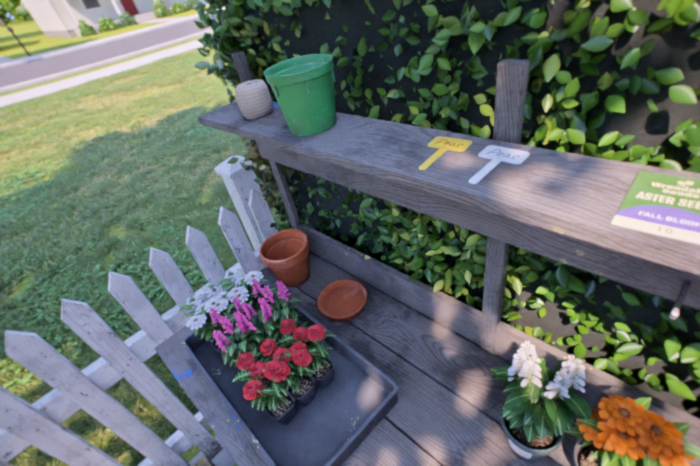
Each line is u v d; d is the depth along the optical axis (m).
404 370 0.894
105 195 4.070
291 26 0.855
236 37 1.008
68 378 1.067
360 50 0.742
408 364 0.905
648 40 0.454
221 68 1.043
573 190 0.433
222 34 0.990
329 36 0.803
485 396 0.811
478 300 0.919
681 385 0.650
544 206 0.419
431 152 0.568
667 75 0.450
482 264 0.770
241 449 0.818
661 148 0.490
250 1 0.815
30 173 5.039
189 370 1.009
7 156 5.786
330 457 0.768
